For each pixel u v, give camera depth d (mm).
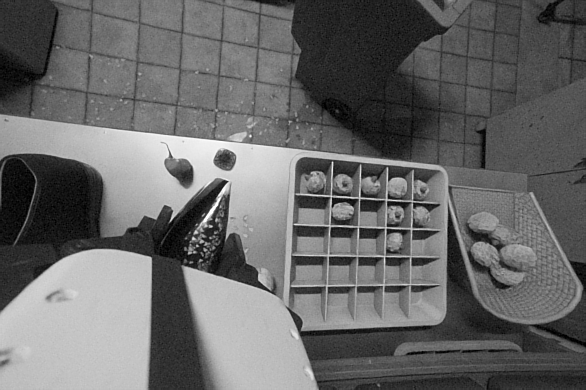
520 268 481
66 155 398
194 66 1227
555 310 467
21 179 339
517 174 570
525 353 442
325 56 1033
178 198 427
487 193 549
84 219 374
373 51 820
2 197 313
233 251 160
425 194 493
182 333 65
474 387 374
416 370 371
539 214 534
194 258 151
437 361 392
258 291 121
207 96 1233
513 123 1295
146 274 86
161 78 1195
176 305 75
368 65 883
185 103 1211
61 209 335
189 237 152
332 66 1014
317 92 1253
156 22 1204
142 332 64
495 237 511
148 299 75
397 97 1442
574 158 1046
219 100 1243
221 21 1264
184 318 71
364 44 820
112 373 53
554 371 436
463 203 535
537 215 535
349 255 440
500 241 511
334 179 467
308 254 429
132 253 94
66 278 70
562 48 1692
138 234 120
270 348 86
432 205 500
